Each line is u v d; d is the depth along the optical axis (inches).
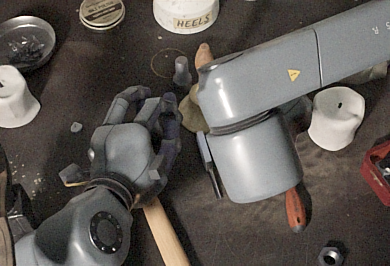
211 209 33.85
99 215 25.09
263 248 32.55
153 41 40.48
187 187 34.63
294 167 22.36
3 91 35.34
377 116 36.81
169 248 31.73
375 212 33.47
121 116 30.64
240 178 22.18
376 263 31.93
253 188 22.14
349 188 34.30
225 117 21.87
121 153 28.05
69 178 30.50
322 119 33.67
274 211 33.68
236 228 33.21
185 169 35.25
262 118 22.03
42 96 38.33
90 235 24.33
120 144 28.03
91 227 24.51
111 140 28.07
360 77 37.73
